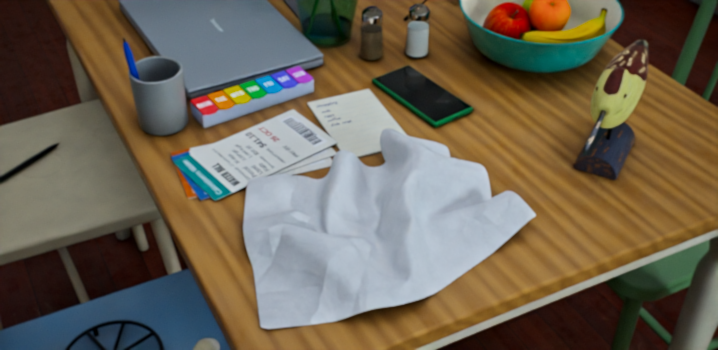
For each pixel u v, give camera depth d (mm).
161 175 1125
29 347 1278
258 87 1250
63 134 1701
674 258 1446
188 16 1422
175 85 1153
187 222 1052
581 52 1269
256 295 957
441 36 1428
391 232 1008
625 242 1035
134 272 2028
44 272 2026
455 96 1266
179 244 1032
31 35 2904
